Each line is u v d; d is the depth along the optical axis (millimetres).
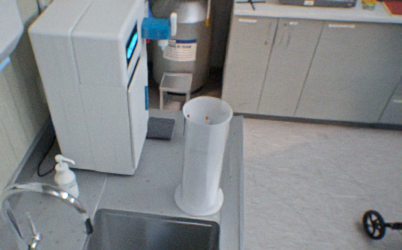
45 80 1068
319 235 2231
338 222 2301
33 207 1211
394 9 2318
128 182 1294
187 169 1097
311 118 2954
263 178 2557
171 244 1313
